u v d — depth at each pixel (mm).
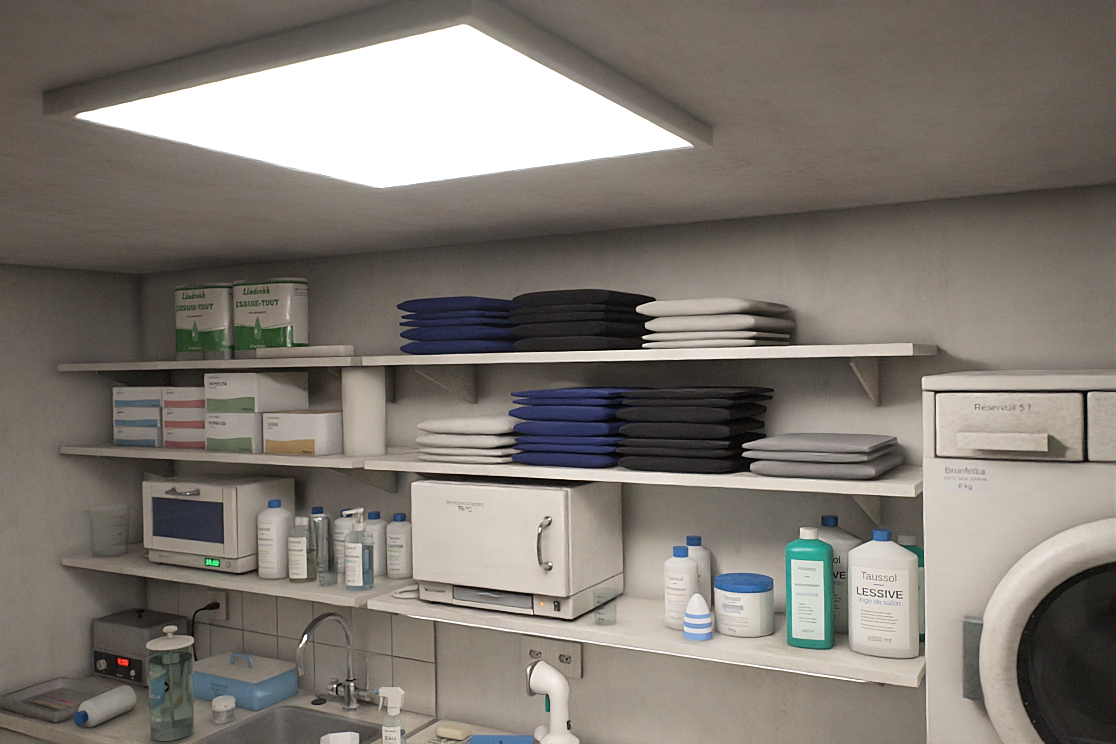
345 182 1527
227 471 3034
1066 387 1365
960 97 1193
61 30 902
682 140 1298
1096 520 1351
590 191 1803
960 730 1445
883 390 2040
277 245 2516
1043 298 1886
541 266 2450
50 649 2939
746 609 1962
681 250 2260
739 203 1973
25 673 2869
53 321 2957
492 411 2533
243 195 1779
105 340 3113
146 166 1511
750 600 1961
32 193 1722
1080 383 1356
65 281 2993
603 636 2022
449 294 2594
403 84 1016
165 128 1183
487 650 2556
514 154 1366
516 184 1719
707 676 2250
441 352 2241
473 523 2177
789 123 1309
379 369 2460
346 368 2445
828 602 1874
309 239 2410
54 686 2908
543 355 2081
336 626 2807
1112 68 1082
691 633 1954
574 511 2103
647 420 1984
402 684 2689
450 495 2208
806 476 1821
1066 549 1331
